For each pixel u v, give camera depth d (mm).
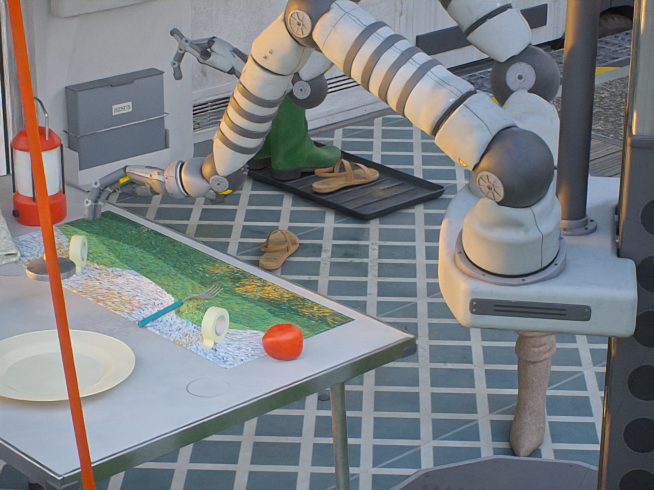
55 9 5169
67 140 5377
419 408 4173
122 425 2558
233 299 2981
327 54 2715
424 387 4277
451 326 4609
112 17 5354
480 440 4028
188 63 5599
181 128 5657
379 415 4138
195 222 5294
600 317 2676
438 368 4375
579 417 4137
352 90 6256
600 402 4210
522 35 3032
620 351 2851
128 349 2751
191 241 3228
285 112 5533
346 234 5212
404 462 3929
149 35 5465
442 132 2626
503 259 2663
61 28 5244
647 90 2700
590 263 2760
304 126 5621
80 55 5317
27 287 3024
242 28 5826
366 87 2700
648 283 2800
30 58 5237
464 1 3047
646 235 2771
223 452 3965
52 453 2478
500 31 3026
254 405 2637
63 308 2244
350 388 4269
